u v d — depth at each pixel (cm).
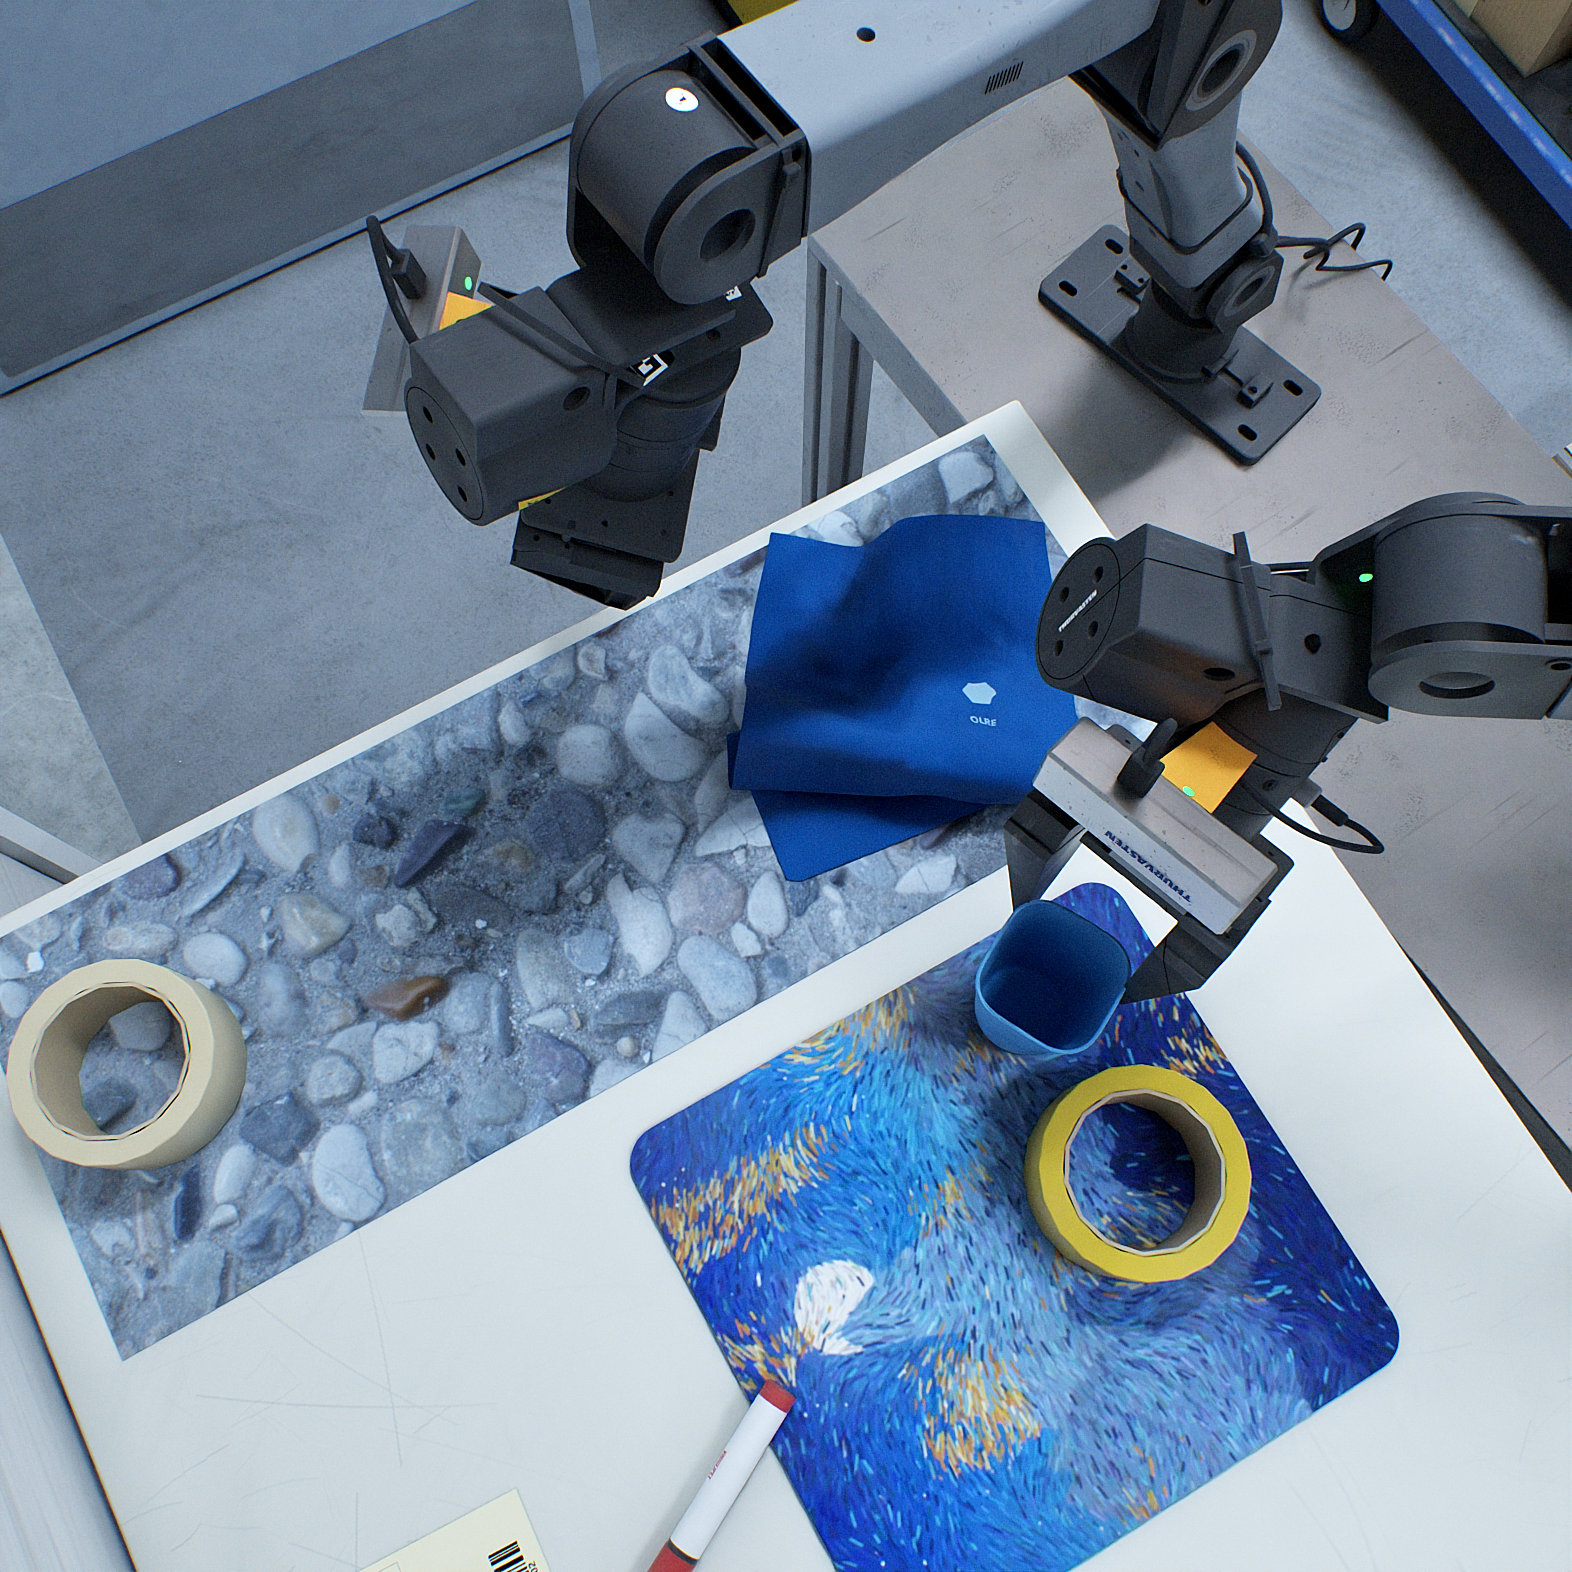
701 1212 75.1
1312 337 98.0
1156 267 86.1
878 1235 74.7
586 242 55.1
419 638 171.2
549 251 186.3
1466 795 88.8
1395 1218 75.2
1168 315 90.9
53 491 176.8
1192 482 94.9
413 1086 77.2
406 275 57.8
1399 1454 72.1
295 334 183.0
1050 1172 70.9
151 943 79.4
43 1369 73.6
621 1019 78.2
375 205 183.8
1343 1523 71.2
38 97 148.5
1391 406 96.4
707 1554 70.9
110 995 75.5
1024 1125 76.3
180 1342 73.7
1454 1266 74.6
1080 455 95.5
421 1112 76.8
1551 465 95.2
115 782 166.2
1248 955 79.2
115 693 169.3
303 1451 72.2
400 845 80.9
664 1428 72.5
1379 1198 75.5
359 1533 71.2
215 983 78.8
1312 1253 74.4
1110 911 79.5
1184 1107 71.8
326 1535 71.1
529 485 55.1
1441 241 186.5
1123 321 97.2
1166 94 59.5
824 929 79.5
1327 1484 71.7
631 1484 71.8
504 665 84.1
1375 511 94.3
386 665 170.2
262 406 180.0
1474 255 185.9
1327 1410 72.6
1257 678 53.6
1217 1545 70.9
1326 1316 73.5
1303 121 191.8
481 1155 76.2
